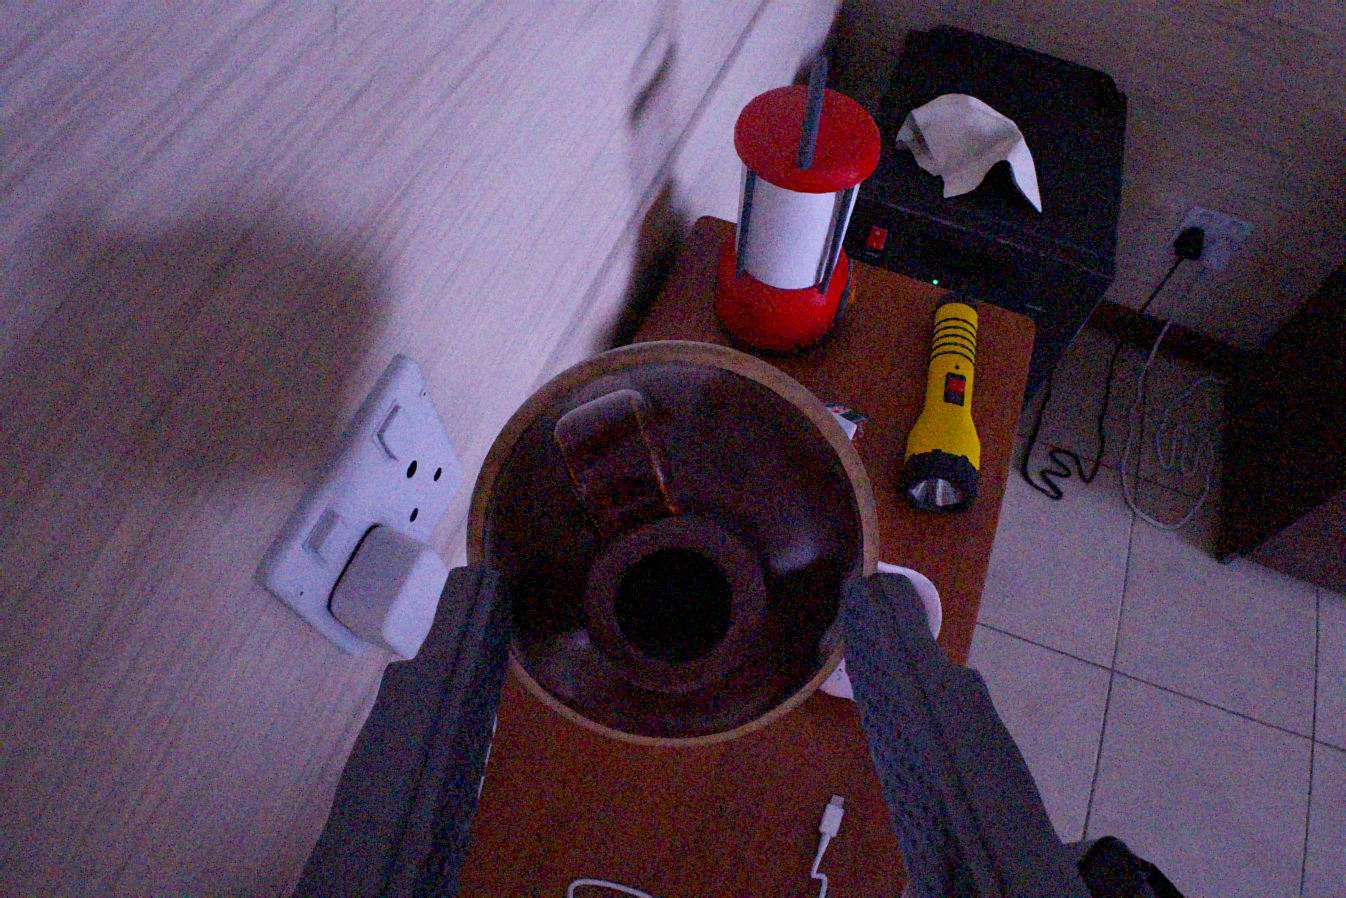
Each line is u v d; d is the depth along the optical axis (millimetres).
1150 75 1197
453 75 327
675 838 488
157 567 255
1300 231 1290
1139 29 1145
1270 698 1273
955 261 1053
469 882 472
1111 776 1218
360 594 354
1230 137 1217
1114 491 1476
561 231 501
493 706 154
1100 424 1542
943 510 592
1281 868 1131
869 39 1357
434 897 108
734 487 167
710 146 781
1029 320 692
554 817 493
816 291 611
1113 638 1334
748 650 146
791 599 169
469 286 410
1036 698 1284
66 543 214
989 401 650
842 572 177
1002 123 988
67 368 198
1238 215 1324
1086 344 1648
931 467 561
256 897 389
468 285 409
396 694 129
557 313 544
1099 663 1312
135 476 234
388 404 355
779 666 173
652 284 752
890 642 146
